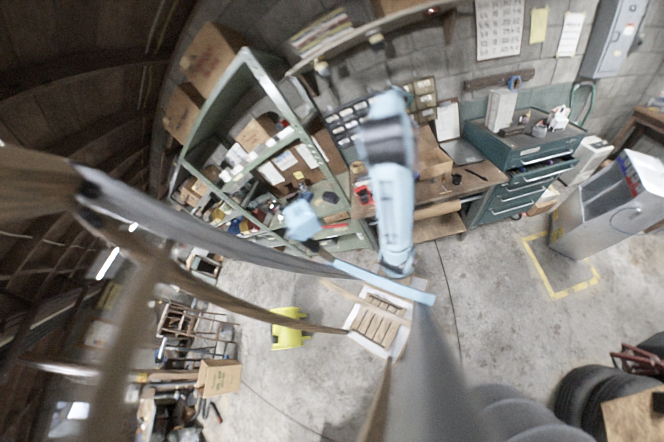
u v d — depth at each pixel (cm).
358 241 153.7
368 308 41.2
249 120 89.2
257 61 33.0
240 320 177.9
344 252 170.0
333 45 37.9
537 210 61.7
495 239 85.6
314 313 138.7
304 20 39.4
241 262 274.9
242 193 136.8
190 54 27.2
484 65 37.7
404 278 50.8
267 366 115.1
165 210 16.3
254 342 143.2
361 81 66.1
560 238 39.2
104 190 8.0
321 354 106.3
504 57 28.7
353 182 103.9
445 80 53.6
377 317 84.6
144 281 7.5
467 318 69.6
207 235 22.9
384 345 70.3
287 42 48.7
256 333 151.4
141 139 81.2
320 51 40.2
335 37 36.4
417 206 75.2
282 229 165.5
